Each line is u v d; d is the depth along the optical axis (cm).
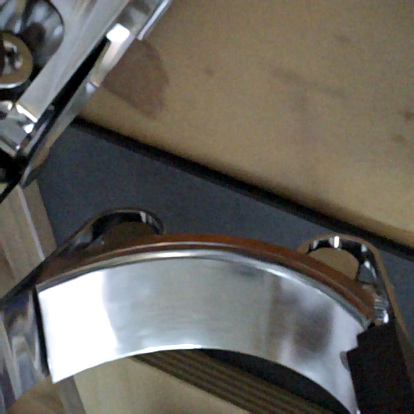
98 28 17.8
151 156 32.2
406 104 25.5
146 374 40.8
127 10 24.5
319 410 38.7
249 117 28.9
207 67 28.2
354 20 24.3
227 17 26.4
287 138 28.8
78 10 17.8
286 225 31.2
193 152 31.6
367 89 25.8
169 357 40.4
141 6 24.5
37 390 55.1
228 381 39.6
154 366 40.2
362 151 27.6
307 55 25.9
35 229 38.2
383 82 25.3
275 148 29.4
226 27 26.7
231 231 33.0
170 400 41.6
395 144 26.7
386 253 29.7
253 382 39.5
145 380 41.3
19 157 20.5
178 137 31.4
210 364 40.1
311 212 30.5
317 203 30.3
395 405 12.3
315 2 24.5
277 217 31.1
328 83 26.3
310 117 27.6
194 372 40.0
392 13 23.5
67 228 38.5
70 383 48.0
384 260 30.0
